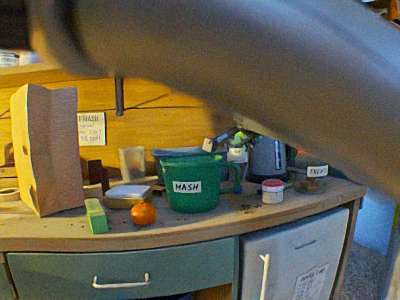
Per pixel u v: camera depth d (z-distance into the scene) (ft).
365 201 8.349
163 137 3.441
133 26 0.230
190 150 3.486
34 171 1.524
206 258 1.567
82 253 1.311
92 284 1.328
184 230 1.505
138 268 1.425
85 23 0.234
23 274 1.171
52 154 1.730
